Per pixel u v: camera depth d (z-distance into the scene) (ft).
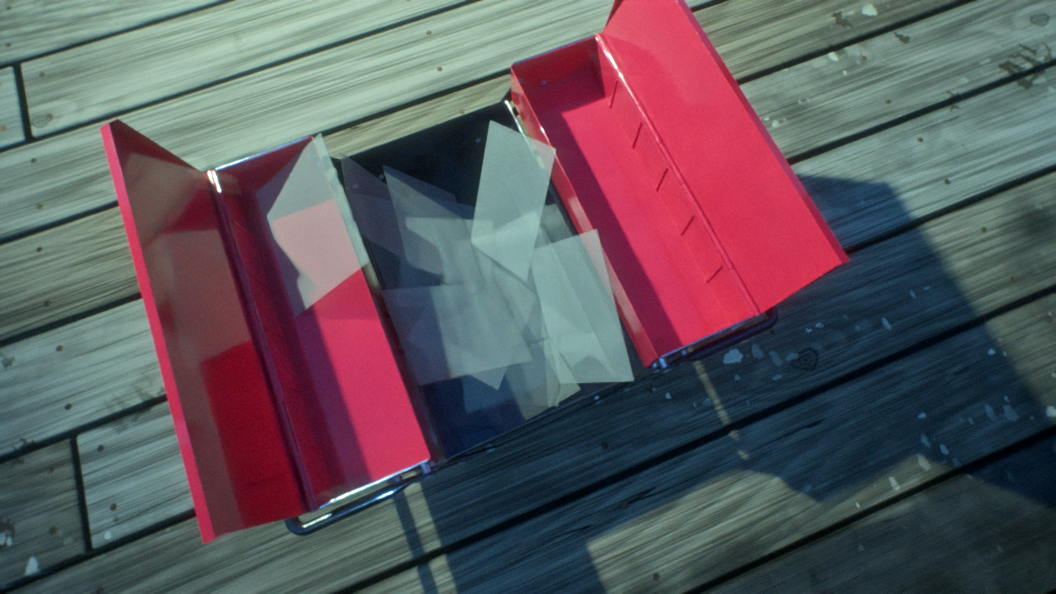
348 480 1.785
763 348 2.349
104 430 2.269
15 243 2.520
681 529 2.141
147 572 2.111
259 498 1.461
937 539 2.123
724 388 2.300
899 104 2.704
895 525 2.139
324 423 1.835
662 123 1.936
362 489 1.605
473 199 2.527
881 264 2.458
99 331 2.394
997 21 2.846
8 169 2.633
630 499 2.175
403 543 2.134
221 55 2.821
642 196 2.086
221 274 1.730
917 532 2.131
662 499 2.174
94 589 2.096
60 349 2.370
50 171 2.628
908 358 2.332
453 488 2.192
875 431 2.244
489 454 2.230
